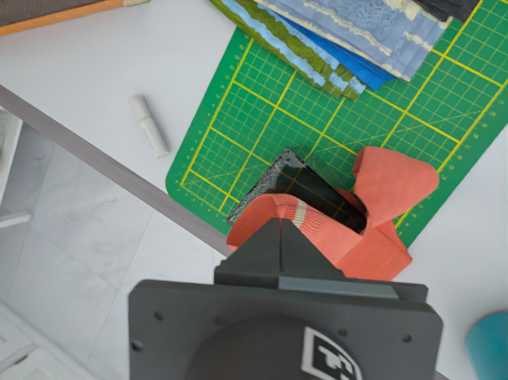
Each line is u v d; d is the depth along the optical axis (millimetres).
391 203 241
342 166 305
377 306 106
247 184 335
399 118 285
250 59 312
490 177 275
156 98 350
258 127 321
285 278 121
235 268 127
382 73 269
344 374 90
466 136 273
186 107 342
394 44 241
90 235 1673
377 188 243
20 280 1879
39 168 1689
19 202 1772
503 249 282
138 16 339
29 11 334
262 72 311
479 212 283
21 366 1692
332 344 101
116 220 1609
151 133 342
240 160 333
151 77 347
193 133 342
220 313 109
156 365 115
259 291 111
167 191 364
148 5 334
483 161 275
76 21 361
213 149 339
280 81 308
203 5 318
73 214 1680
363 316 106
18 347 1765
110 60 357
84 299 1764
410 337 107
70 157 1620
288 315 108
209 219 355
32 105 400
